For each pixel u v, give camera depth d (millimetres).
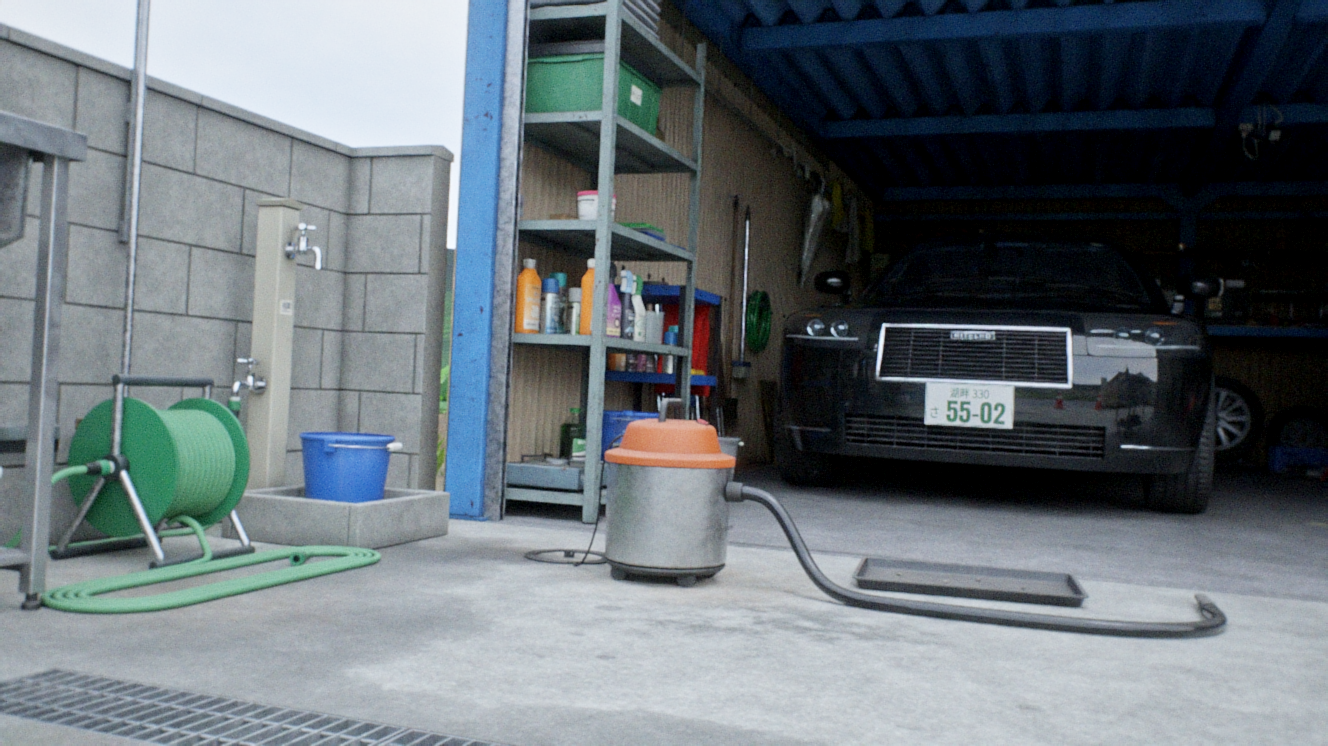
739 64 6400
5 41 2573
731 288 6383
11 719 1422
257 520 2956
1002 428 4619
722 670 1837
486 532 3350
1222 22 5349
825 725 1558
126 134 2904
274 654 1806
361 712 1519
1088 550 3581
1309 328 8778
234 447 2716
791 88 7235
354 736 1455
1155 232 9906
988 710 1672
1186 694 1821
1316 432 9240
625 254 4462
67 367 2761
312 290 3626
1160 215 9847
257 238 3210
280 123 3431
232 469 2701
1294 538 4210
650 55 4224
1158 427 4402
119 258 2897
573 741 1438
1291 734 1620
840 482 5885
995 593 2581
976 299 4923
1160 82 7103
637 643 2001
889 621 2301
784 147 6994
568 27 3882
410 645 1908
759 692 1713
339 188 3737
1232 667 2029
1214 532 4290
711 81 6063
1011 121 7695
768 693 1710
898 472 6880
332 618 2088
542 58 3828
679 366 4529
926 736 1529
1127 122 7445
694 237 4471
